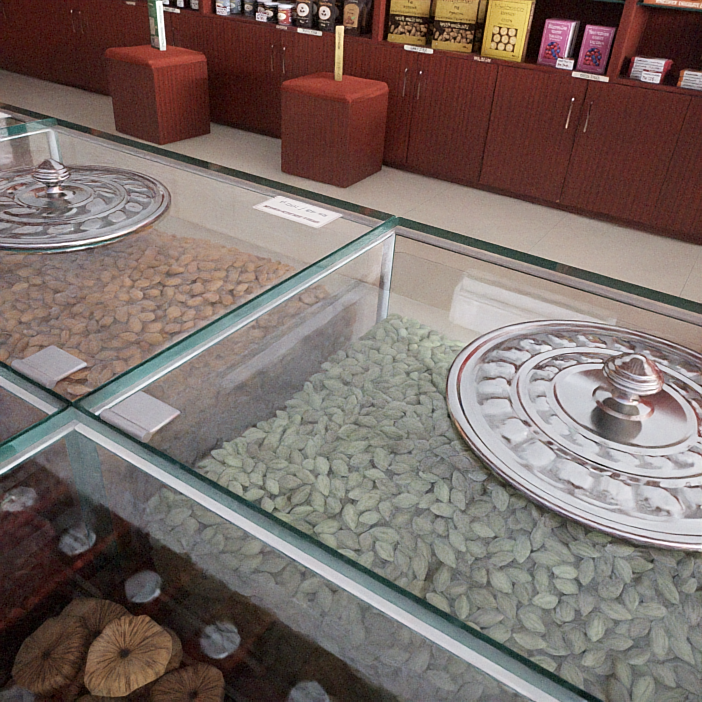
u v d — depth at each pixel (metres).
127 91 3.682
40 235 0.424
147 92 3.588
